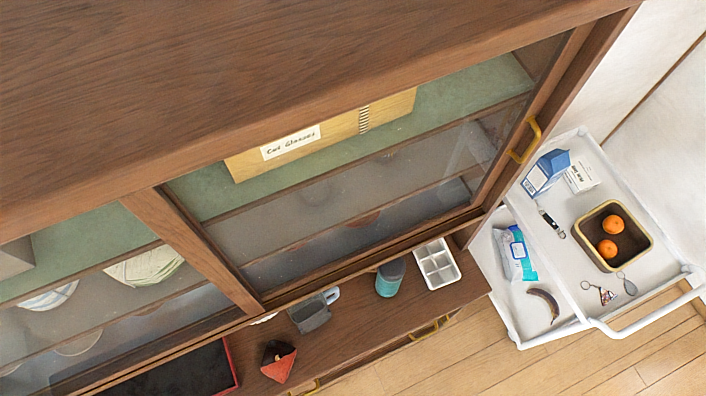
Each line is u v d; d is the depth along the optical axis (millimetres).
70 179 366
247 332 1328
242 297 881
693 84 1807
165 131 387
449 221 1150
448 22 443
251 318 1046
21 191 361
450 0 455
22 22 438
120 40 429
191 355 1293
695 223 2049
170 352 996
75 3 449
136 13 444
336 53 425
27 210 359
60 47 425
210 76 412
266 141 421
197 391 1253
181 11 445
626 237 1568
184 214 567
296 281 1043
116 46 426
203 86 407
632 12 570
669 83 1904
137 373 1003
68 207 377
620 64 1589
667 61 1775
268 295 1030
